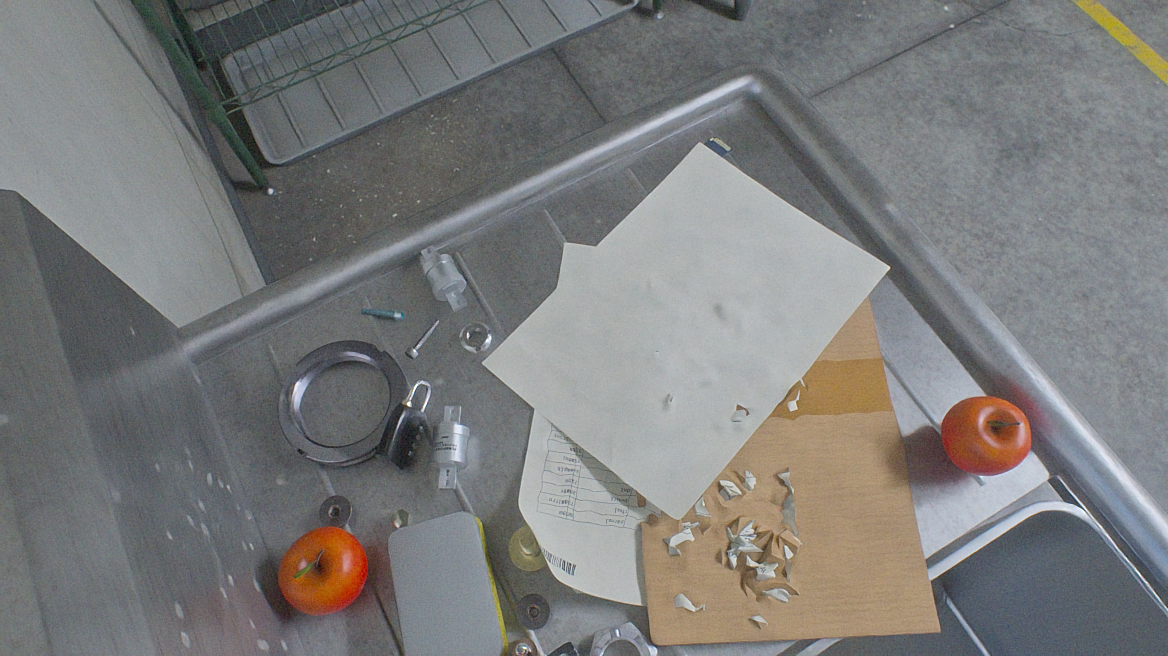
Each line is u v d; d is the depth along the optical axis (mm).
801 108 760
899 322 688
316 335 698
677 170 757
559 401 664
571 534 613
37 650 359
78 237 724
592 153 748
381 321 702
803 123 755
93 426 443
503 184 733
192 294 1016
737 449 629
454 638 562
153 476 487
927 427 648
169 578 440
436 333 696
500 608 587
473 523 595
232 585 521
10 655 359
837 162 735
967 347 671
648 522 617
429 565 583
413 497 636
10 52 797
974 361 671
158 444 520
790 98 766
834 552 605
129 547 414
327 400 673
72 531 397
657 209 740
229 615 492
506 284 714
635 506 624
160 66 1718
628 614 595
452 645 560
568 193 753
